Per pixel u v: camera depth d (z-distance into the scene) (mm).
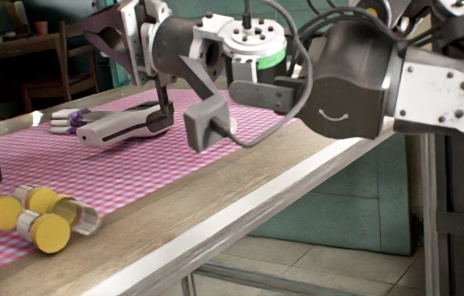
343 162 1127
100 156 1146
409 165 2371
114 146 1204
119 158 1119
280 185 942
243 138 1158
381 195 2421
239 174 963
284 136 1144
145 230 790
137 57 644
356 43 564
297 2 2385
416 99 524
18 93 5386
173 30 607
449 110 518
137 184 967
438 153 726
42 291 661
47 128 1424
